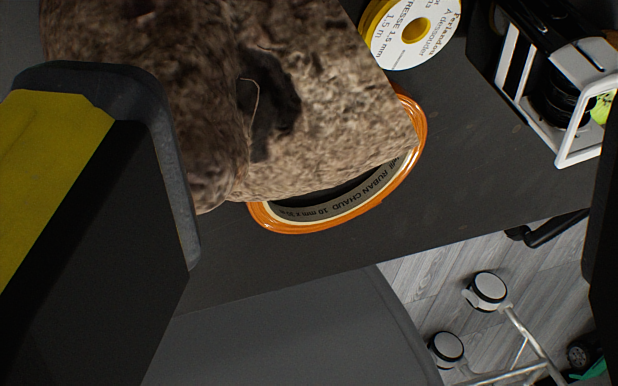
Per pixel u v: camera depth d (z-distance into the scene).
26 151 0.063
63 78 0.069
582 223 2.473
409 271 2.224
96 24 0.221
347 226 0.464
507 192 0.513
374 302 0.877
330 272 0.493
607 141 0.064
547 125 0.351
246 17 0.236
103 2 0.223
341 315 0.874
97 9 0.222
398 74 0.385
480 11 0.357
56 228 0.058
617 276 0.063
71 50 0.225
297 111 0.245
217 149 0.211
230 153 0.217
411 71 0.388
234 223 0.417
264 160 0.253
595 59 0.324
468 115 0.434
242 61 0.235
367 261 0.502
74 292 0.058
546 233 2.171
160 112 0.069
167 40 0.217
